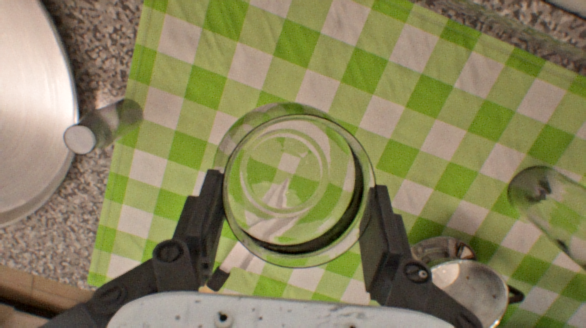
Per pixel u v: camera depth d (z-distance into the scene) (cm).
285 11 36.7
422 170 42.7
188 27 37.4
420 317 10.3
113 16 37.2
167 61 38.6
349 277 48.4
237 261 46.8
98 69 39.1
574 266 47.2
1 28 37.7
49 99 40.3
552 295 48.9
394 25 37.0
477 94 39.4
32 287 162.5
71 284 49.6
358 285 48.8
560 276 47.8
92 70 39.2
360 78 38.9
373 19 36.8
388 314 10.2
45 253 47.8
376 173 42.9
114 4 36.8
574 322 50.5
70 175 43.7
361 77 38.9
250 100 40.0
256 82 39.3
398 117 40.4
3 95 40.2
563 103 39.6
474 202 44.1
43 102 40.4
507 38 37.3
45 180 43.9
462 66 38.3
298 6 36.5
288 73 38.9
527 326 50.9
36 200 43.8
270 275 48.5
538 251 46.4
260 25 37.2
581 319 50.3
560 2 29.2
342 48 37.9
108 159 42.9
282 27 37.2
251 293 49.6
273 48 38.0
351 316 10.1
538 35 32.4
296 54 38.2
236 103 40.1
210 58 38.4
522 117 40.2
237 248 46.2
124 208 45.1
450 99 39.6
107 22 37.4
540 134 40.9
